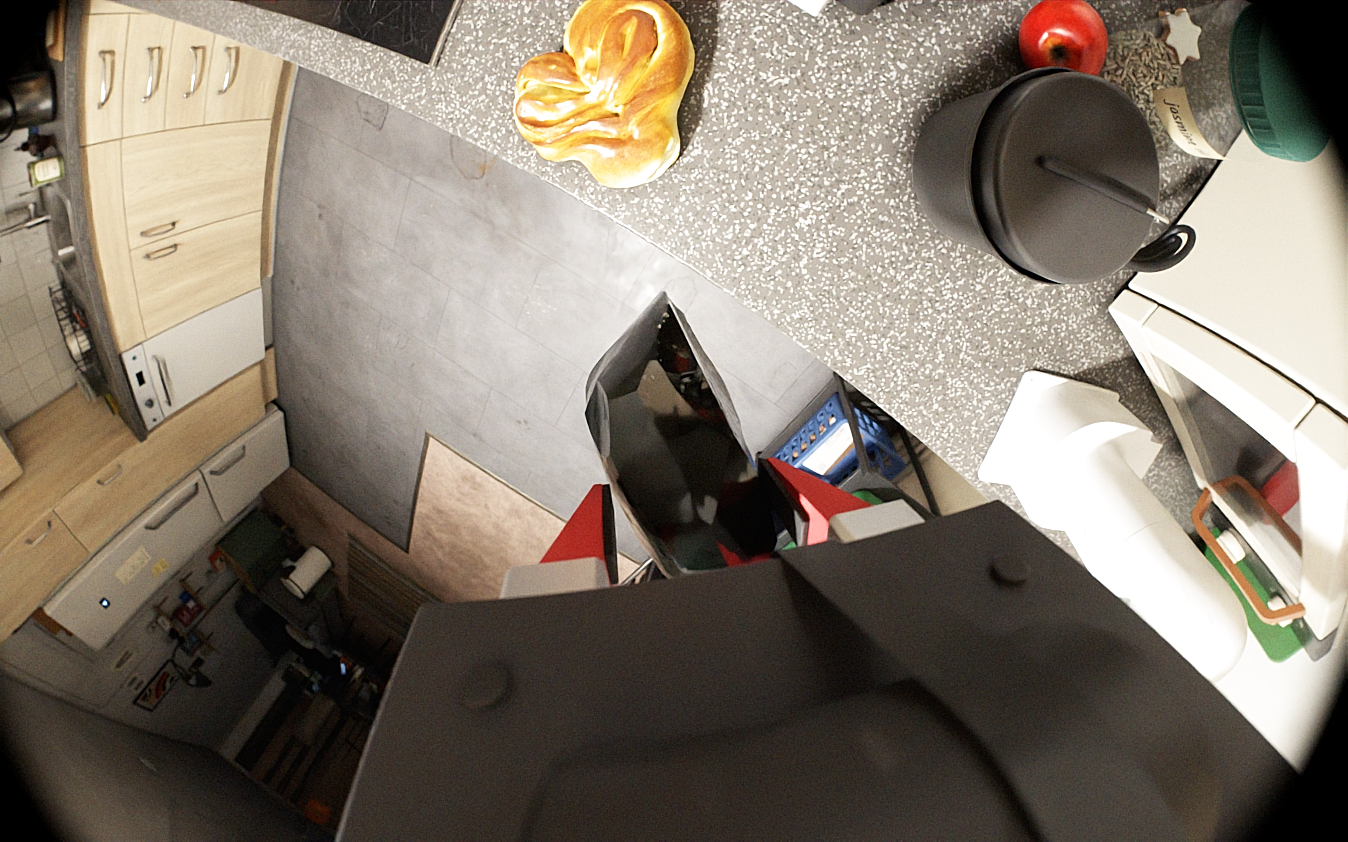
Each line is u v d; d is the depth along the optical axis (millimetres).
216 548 2523
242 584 3069
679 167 308
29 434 726
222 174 991
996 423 352
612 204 335
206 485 1646
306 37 274
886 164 269
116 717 1472
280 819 2561
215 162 933
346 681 4693
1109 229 143
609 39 224
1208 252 160
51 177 401
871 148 265
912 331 332
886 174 273
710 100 274
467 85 295
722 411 107
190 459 1474
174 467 1376
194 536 1626
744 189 306
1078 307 274
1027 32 158
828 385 1282
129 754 1257
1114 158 124
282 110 1102
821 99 255
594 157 283
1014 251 172
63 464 814
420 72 292
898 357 347
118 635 1516
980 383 338
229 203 1095
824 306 341
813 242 316
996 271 285
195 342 1256
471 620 54
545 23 258
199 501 1597
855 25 218
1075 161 134
